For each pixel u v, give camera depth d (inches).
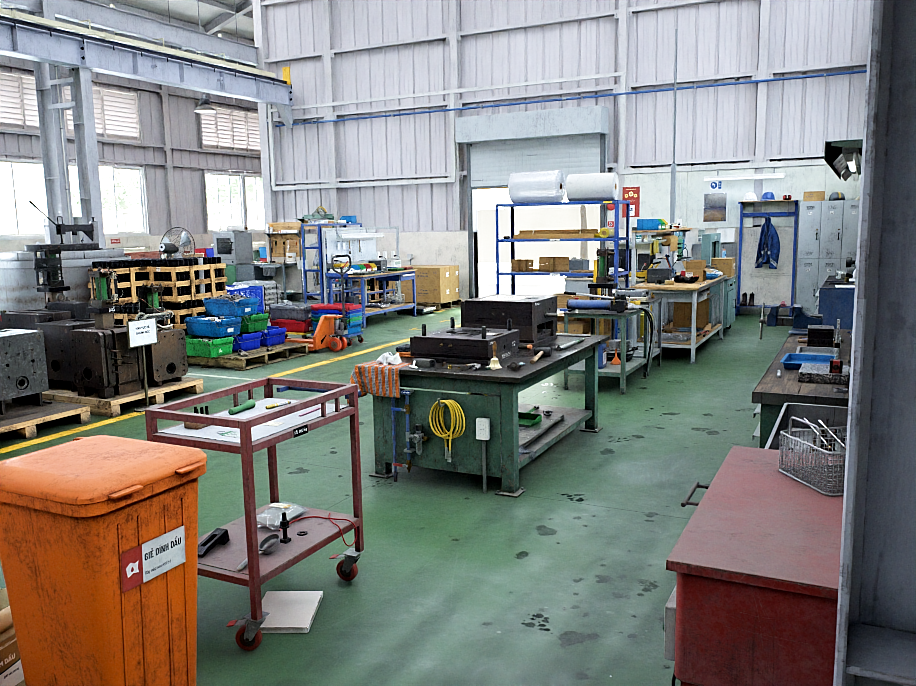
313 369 354.25
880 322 38.58
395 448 196.04
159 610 95.74
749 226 514.84
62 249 409.00
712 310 395.04
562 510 175.23
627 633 122.57
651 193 539.87
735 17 508.09
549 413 234.88
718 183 519.47
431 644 120.57
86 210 504.06
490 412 184.75
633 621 126.19
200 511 179.38
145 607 93.71
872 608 40.58
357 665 115.25
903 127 37.01
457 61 597.31
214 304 383.83
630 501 179.92
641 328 403.24
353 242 525.54
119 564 89.56
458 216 608.85
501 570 145.68
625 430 240.60
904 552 39.54
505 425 183.69
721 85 509.60
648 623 125.46
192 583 100.27
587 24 550.70
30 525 90.42
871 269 38.15
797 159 503.60
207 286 409.92
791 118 501.83
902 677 36.21
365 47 624.90
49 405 266.47
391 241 638.52
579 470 203.03
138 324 277.30
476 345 193.39
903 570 39.68
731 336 425.97
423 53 609.67
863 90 482.01
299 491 191.49
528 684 109.62
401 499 184.42
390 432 198.14
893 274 38.04
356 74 639.95
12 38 448.35
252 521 115.36
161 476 92.51
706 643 63.61
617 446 223.80
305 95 663.45
